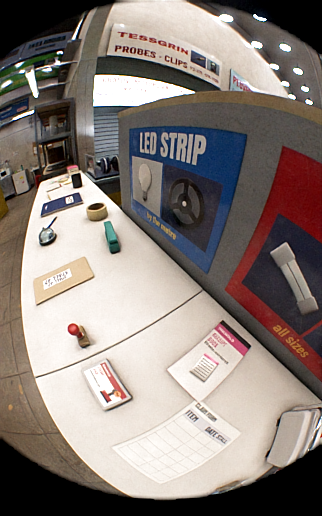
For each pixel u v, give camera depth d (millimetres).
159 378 233
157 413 174
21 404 366
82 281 391
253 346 277
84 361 239
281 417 110
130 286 401
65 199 789
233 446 91
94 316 324
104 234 566
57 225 603
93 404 170
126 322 323
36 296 328
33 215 680
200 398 192
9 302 1096
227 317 342
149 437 128
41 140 1050
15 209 2861
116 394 187
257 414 144
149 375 237
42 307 313
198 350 273
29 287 349
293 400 138
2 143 2407
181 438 127
